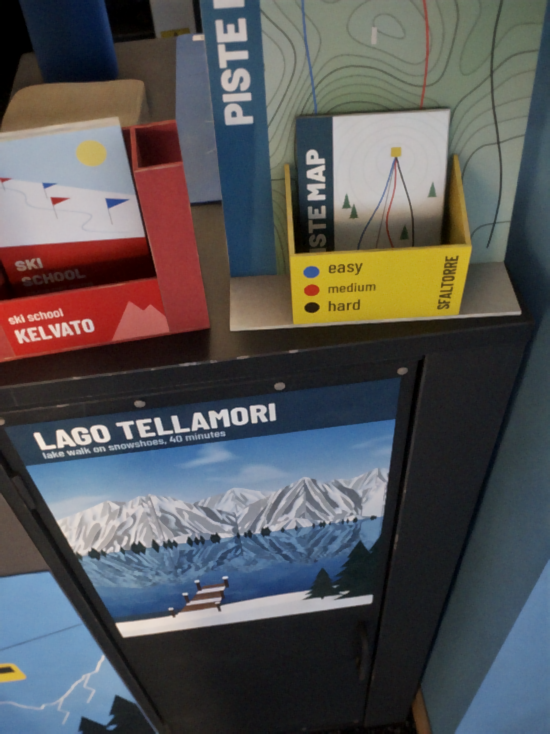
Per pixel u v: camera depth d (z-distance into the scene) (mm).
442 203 492
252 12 423
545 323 561
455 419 585
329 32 432
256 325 510
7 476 570
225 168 487
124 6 1786
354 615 888
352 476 642
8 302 464
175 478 610
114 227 481
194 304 494
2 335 484
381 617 897
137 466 590
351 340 501
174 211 435
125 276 514
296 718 1199
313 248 507
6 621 760
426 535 735
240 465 607
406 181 483
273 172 490
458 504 694
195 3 1613
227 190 497
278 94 455
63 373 493
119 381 498
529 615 708
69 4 673
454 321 508
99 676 915
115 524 654
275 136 473
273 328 511
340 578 800
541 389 585
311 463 618
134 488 614
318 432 585
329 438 593
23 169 437
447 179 496
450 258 467
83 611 772
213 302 531
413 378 548
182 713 1103
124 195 464
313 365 510
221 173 489
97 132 428
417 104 462
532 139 541
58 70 720
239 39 433
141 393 519
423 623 922
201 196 612
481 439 613
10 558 667
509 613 732
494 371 544
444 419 584
